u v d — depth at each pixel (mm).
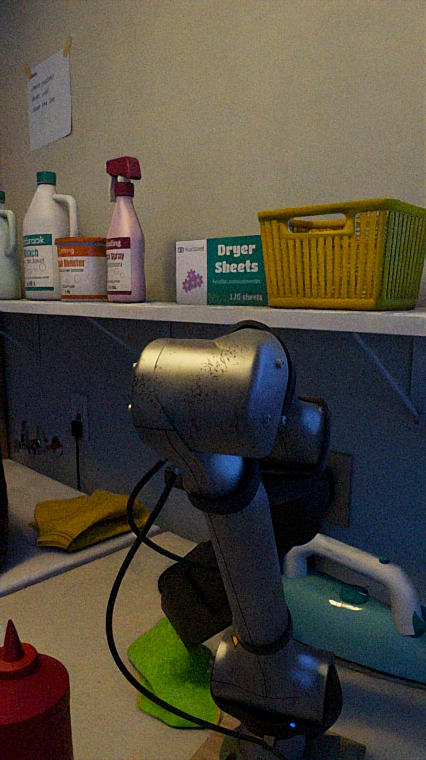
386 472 823
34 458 1587
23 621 809
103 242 998
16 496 1308
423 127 725
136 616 826
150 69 1072
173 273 1093
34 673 405
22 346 1463
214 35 951
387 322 518
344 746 567
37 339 1487
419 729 603
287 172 882
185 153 1033
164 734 599
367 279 587
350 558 726
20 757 384
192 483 344
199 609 613
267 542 382
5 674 394
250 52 903
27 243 1145
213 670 517
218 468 341
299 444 482
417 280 644
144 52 1078
